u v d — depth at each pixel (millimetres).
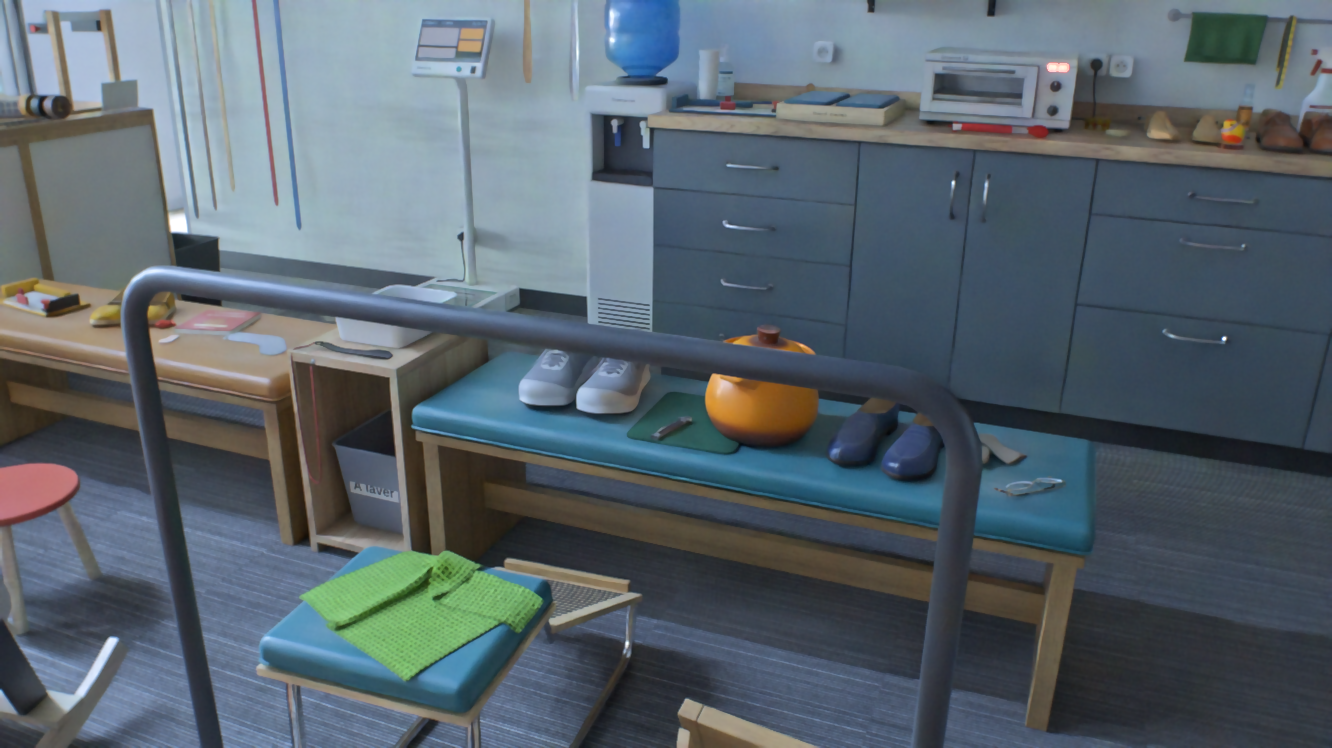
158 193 3843
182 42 4661
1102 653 2168
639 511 2344
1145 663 2135
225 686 2030
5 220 3283
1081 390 3092
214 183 4858
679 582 2418
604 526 2383
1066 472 1964
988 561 2519
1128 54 3266
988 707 2003
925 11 3454
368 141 4455
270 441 2454
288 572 2431
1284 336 2832
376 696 1412
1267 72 3136
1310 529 2676
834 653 2165
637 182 3622
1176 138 2889
